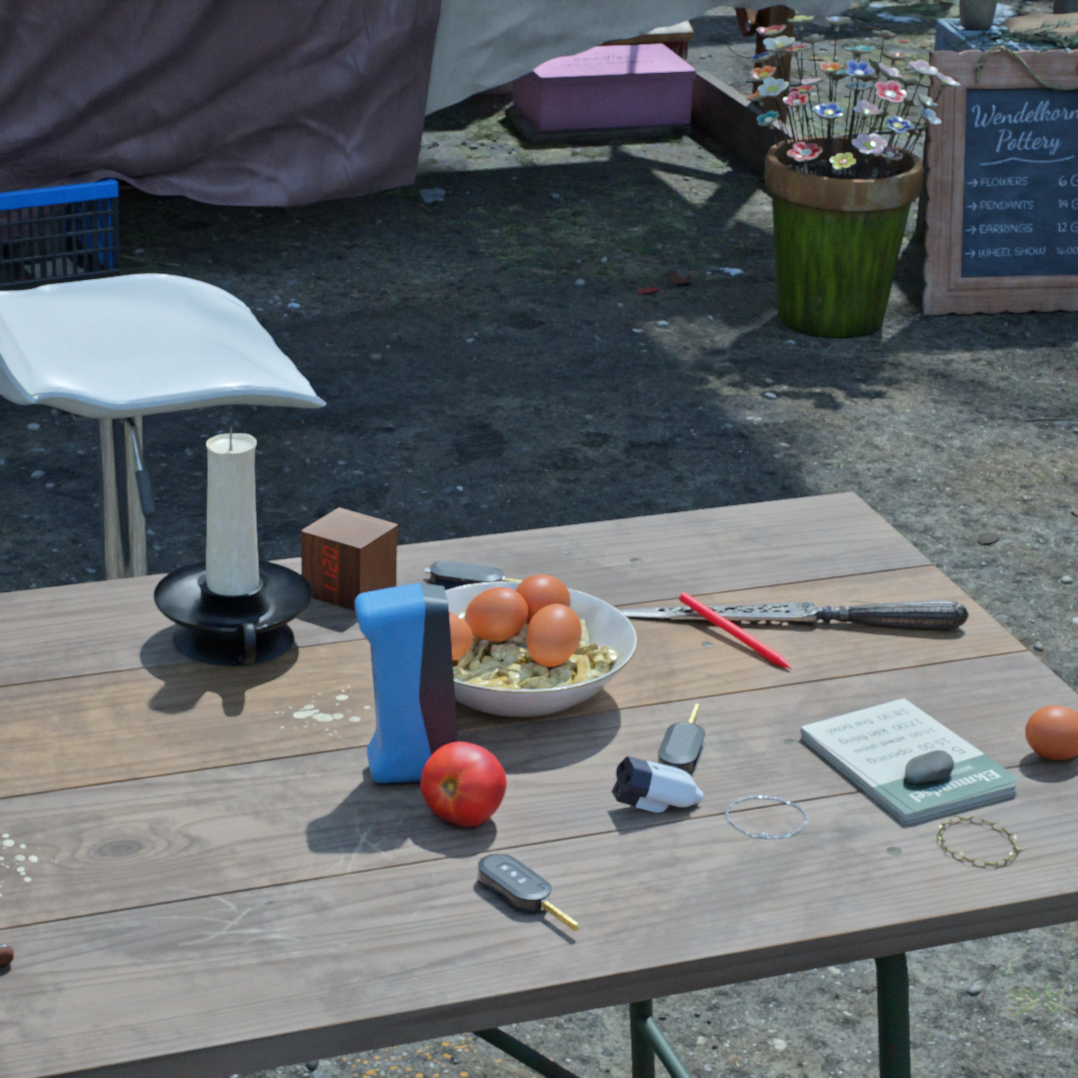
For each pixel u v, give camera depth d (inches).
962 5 214.59
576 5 208.87
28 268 205.45
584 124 247.50
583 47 210.48
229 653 87.06
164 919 73.27
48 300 118.35
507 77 209.28
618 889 75.51
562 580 93.63
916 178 196.95
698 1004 121.80
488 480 174.94
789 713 85.37
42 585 158.43
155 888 74.67
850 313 200.37
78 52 196.58
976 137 204.33
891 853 77.80
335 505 170.44
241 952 71.96
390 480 174.35
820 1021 120.94
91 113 198.75
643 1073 107.10
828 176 200.02
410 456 178.08
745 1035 119.75
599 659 84.77
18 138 196.83
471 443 180.49
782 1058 118.27
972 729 84.85
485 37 207.24
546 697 81.90
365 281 209.31
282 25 201.32
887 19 293.48
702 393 190.36
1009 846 78.43
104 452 116.70
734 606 91.67
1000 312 207.58
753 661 88.56
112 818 78.00
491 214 224.96
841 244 197.14
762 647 88.67
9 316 115.19
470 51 207.57
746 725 84.54
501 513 170.26
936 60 202.33
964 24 215.11
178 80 200.47
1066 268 207.85
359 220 223.04
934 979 124.33
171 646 88.00
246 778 80.38
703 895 75.39
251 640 84.15
